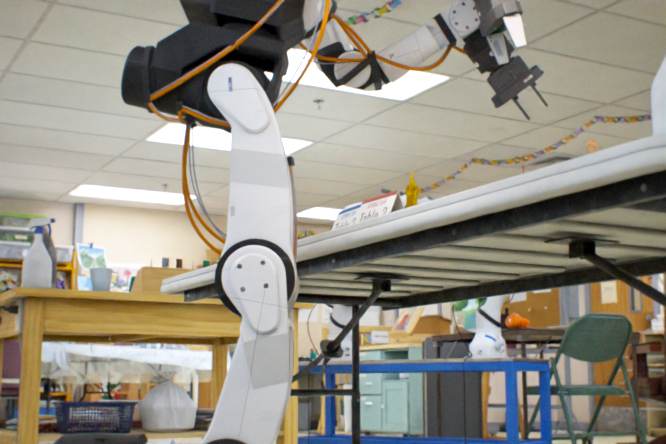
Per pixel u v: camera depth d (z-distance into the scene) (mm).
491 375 10536
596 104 6632
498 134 7407
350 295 2998
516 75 2094
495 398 10518
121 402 3787
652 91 1335
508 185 1413
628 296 10091
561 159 8402
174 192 9574
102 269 3754
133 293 3750
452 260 2147
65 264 9728
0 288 9560
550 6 4942
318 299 2781
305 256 1964
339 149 7865
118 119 6989
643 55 5653
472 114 6869
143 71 1807
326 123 7099
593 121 7048
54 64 5806
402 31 5278
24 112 6809
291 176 1921
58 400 9799
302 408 10599
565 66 5847
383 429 8046
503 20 1821
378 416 8130
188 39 1814
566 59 5726
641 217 1644
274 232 1767
